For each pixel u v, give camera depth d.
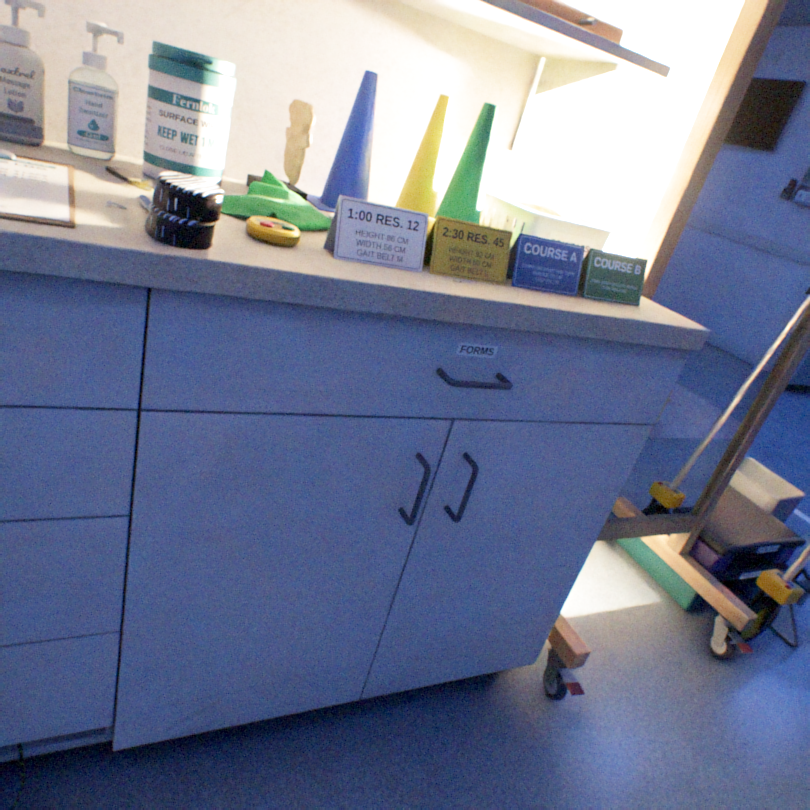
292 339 0.713
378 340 0.760
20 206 0.595
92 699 0.870
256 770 1.071
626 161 1.422
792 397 4.420
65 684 0.837
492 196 1.147
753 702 1.538
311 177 1.159
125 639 0.839
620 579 1.863
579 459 1.035
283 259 0.690
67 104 0.958
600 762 1.266
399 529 0.946
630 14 1.248
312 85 1.081
